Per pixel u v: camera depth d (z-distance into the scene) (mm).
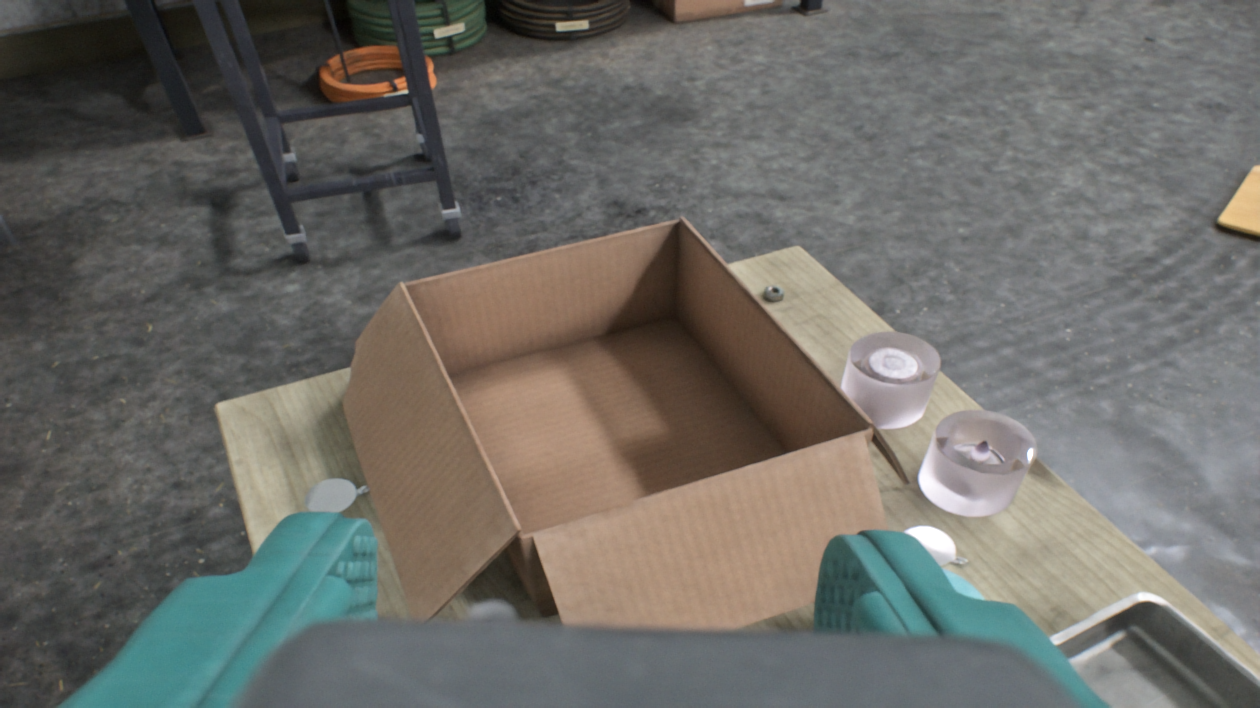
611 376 788
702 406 759
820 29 2923
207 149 2479
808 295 867
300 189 1965
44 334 1937
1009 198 2207
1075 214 2151
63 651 1395
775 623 617
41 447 1702
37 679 1362
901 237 2104
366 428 682
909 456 720
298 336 1910
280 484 717
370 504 700
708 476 705
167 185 2352
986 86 2618
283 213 1984
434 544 584
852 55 2783
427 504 601
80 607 1450
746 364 733
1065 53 2755
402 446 642
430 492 603
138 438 1712
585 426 747
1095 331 1855
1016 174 2282
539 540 537
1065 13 2960
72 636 1413
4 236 2122
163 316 1970
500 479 709
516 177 2335
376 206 2256
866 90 2620
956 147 2382
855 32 2900
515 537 547
